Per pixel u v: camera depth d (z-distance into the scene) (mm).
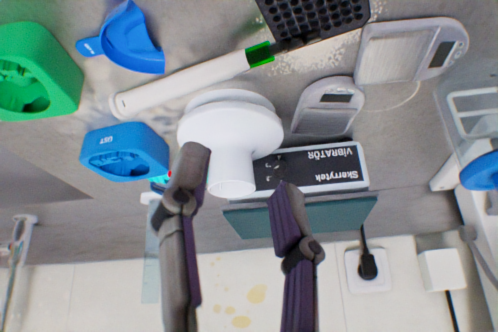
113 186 588
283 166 436
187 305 85
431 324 581
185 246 97
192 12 266
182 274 89
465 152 494
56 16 258
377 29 279
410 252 639
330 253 664
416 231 637
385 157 541
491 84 373
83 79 320
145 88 315
